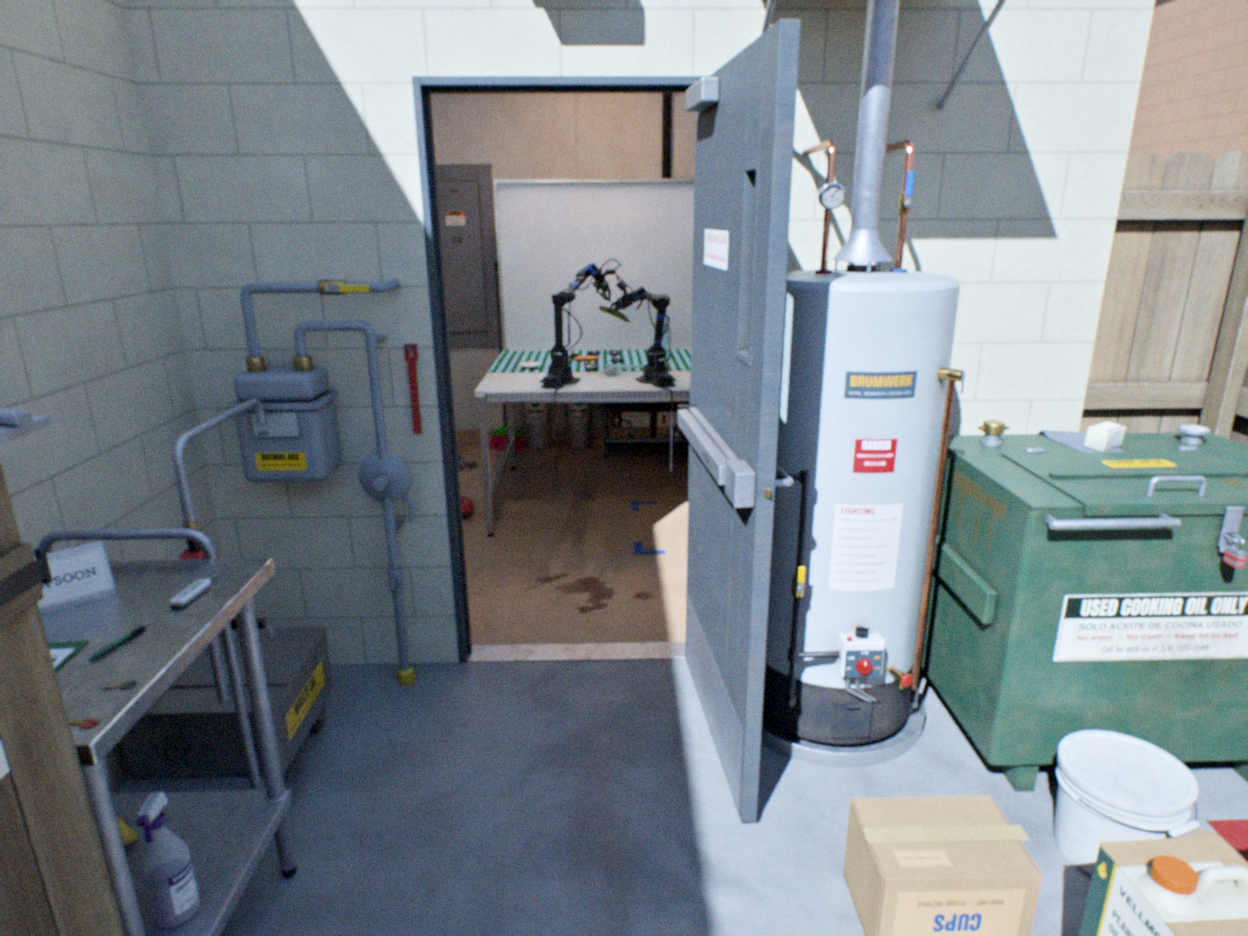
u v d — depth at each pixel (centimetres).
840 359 215.8
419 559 293.8
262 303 263.8
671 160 547.1
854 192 225.7
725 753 240.8
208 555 189.5
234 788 220.2
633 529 436.8
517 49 242.3
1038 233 263.0
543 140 541.1
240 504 285.4
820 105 249.3
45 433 201.0
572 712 276.6
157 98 244.0
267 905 199.8
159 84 242.8
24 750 104.9
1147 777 204.5
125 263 235.1
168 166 250.0
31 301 196.6
